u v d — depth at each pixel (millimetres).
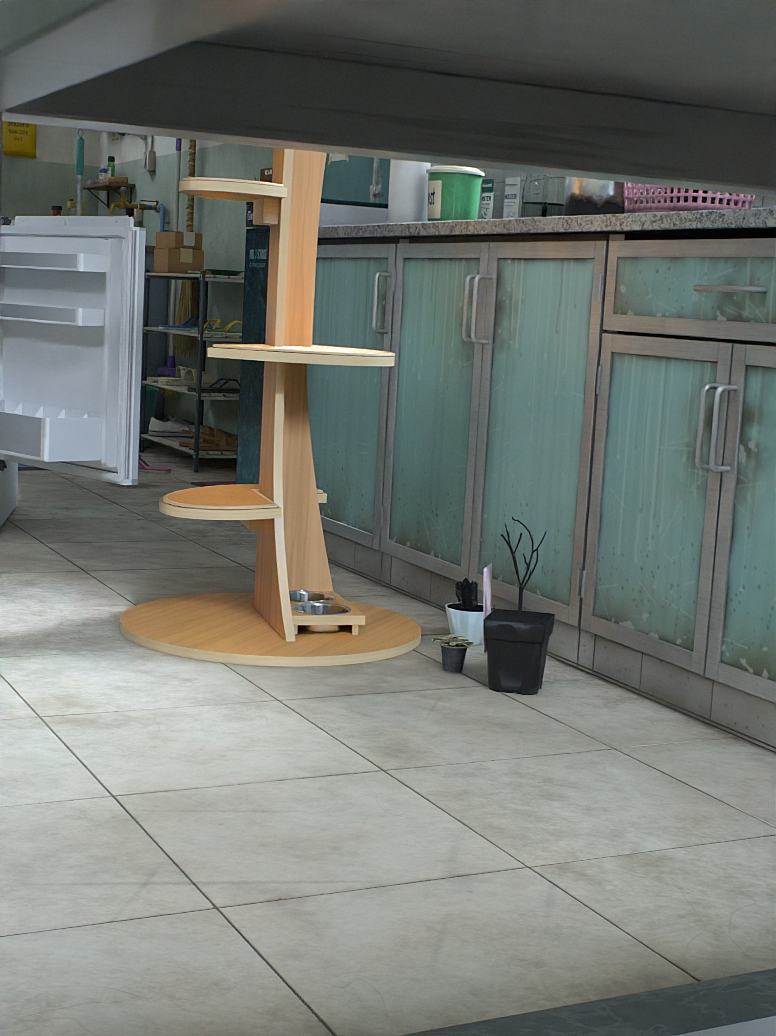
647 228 2662
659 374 2671
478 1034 1439
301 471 3217
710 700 2585
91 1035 1408
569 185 2990
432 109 752
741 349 2469
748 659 2472
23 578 3530
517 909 1756
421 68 745
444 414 3364
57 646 2894
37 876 1775
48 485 5147
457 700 2662
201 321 5651
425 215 3723
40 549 3921
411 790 2160
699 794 2213
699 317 2561
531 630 2691
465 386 3279
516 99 771
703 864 1932
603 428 2817
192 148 6397
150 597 3395
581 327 2884
